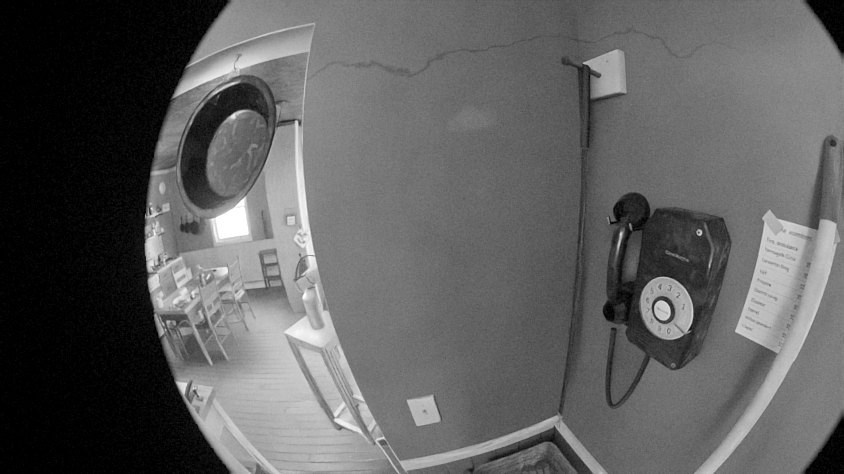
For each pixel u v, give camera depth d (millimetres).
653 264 354
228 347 1710
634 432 470
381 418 518
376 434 1416
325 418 1416
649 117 393
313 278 1066
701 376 334
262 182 3020
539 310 637
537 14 450
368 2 309
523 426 744
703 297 282
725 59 239
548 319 657
